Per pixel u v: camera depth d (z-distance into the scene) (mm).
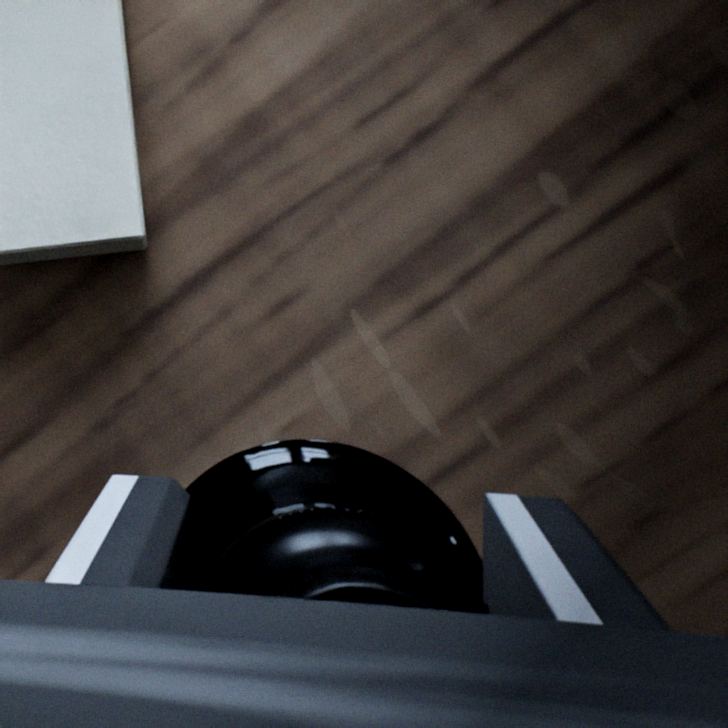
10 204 145
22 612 66
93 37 147
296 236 152
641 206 149
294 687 58
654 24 151
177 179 155
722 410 145
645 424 145
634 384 146
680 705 56
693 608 142
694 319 146
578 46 152
